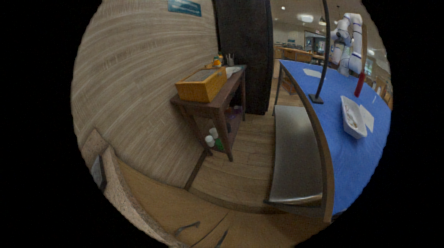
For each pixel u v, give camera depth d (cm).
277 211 30.5
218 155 95.9
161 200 12.9
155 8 23.3
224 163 86.7
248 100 134.2
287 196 32.8
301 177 42.3
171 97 52.9
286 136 82.3
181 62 57.6
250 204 44.1
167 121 49.8
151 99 38.5
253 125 130.6
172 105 54.1
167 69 47.2
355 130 7.9
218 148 80.0
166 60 45.0
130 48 21.0
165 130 47.7
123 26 11.8
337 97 26.6
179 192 35.9
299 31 426.6
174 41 47.0
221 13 77.7
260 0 58.2
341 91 29.9
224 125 53.1
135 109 28.8
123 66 20.0
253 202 45.5
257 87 118.7
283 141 78.2
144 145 31.2
